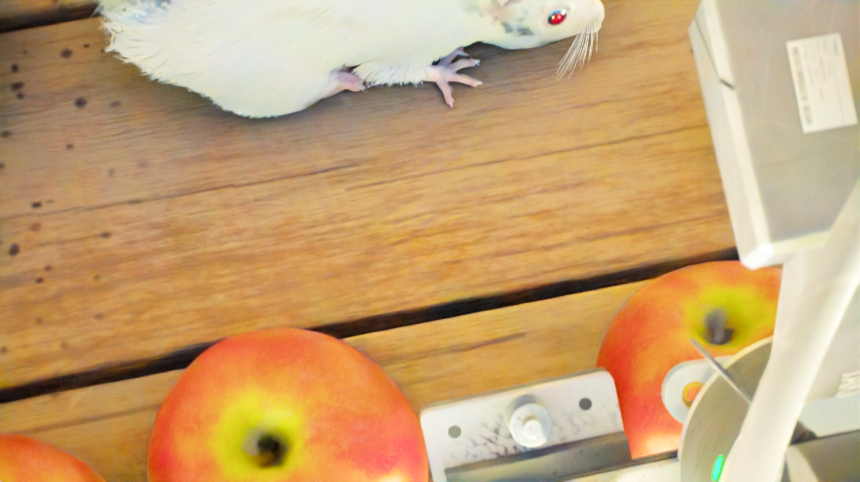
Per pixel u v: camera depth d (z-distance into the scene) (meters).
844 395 0.384
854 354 0.368
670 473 0.435
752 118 0.323
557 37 0.634
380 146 0.624
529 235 0.607
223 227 0.608
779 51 0.324
